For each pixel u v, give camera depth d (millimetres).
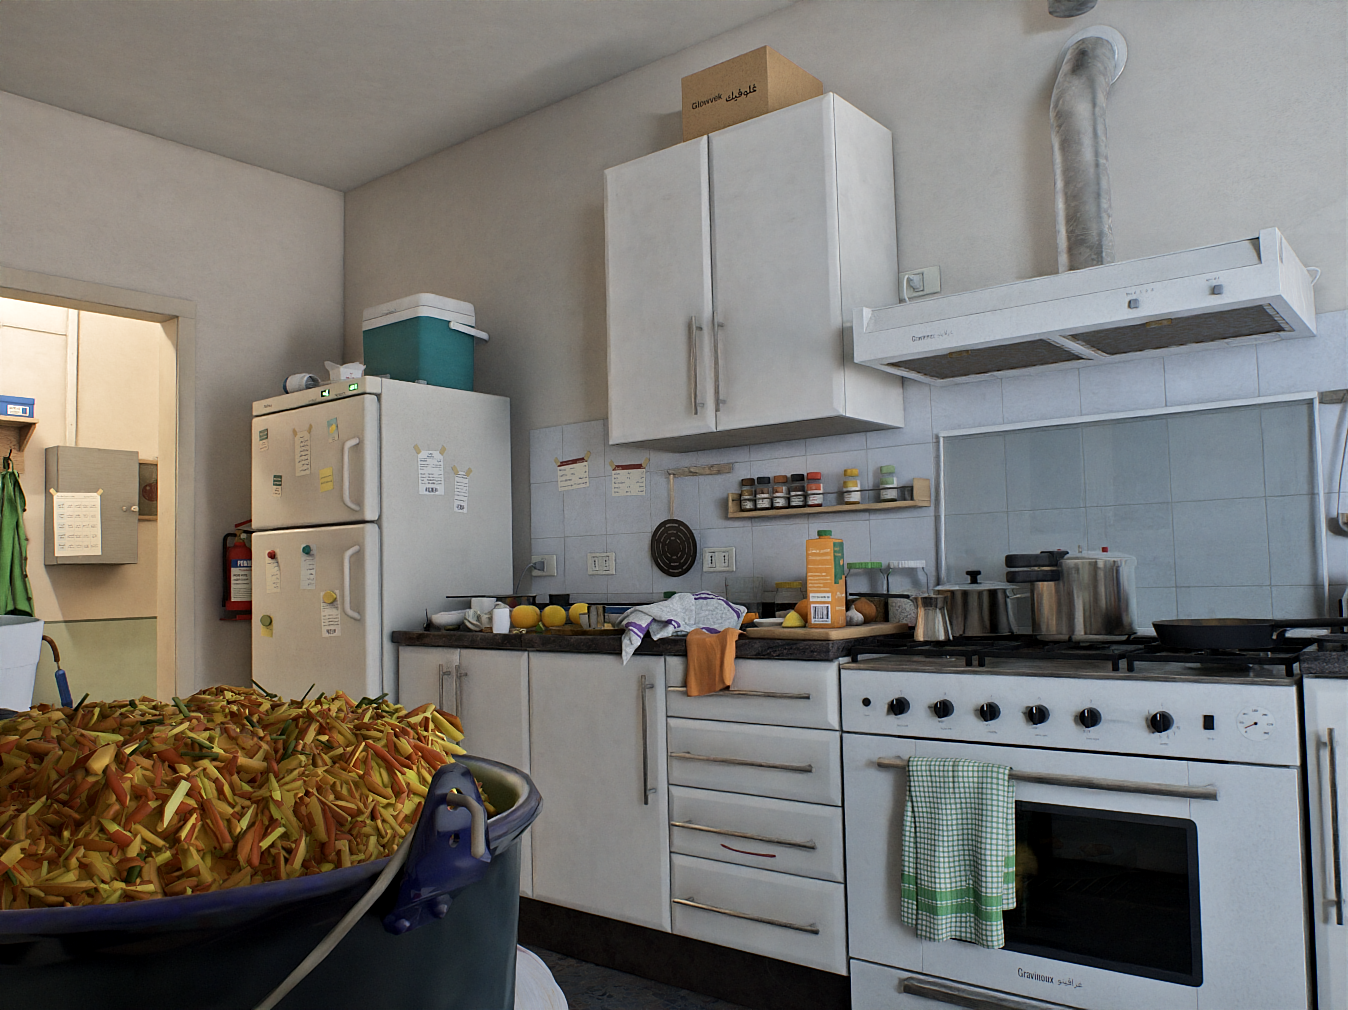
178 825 176
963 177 2859
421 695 3284
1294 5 2363
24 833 170
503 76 3650
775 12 3266
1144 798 1944
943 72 2905
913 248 2946
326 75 3601
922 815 2143
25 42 3299
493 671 3079
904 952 2235
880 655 2539
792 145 2785
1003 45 2798
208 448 4144
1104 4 2633
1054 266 2695
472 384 3809
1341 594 2266
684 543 3363
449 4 3174
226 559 4083
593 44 3444
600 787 2801
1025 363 2584
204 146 4155
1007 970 2094
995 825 2042
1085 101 2457
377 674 3344
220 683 4125
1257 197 2402
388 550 3405
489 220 4076
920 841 2142
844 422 2804
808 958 2386
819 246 2723
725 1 3200
